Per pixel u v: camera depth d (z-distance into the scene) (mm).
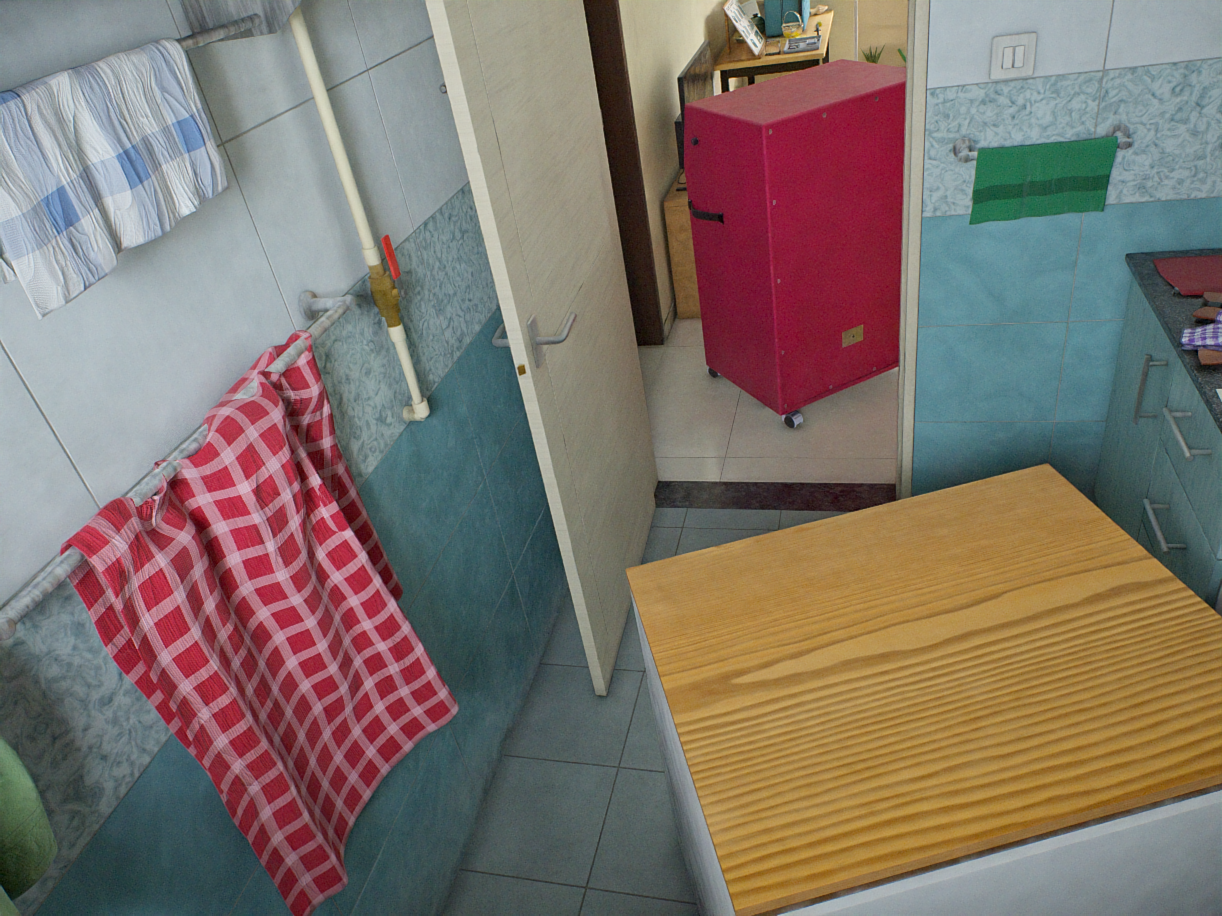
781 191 2742
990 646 1245
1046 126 2015
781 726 1189
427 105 1806
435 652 1850
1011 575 1350
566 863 1930
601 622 2250
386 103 1653
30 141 843
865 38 6990
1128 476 2139
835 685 1231
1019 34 1919
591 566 2169
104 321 1048
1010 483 1528
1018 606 1297
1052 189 2006
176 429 1157
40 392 968
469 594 2005
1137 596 1278
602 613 2260
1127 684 1159
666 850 1919
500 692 2176
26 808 856
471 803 2021
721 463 3080
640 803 2024
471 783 2020
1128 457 2140
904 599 1344
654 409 3450
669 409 3432
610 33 3207
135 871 1097
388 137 1661
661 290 3841
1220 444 1578
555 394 1912
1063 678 1182
